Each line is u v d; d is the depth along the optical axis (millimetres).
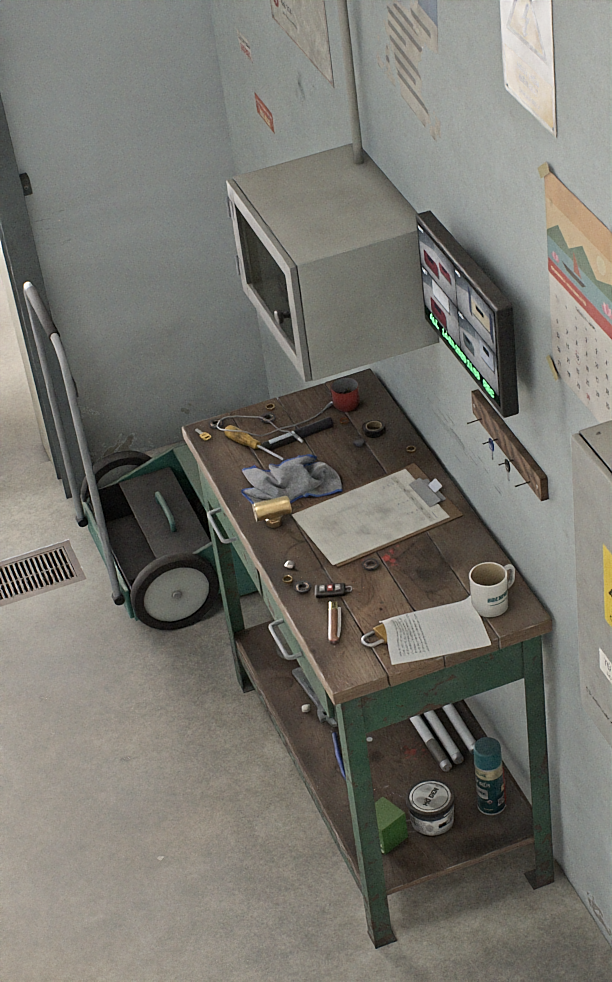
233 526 4776
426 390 4721
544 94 3484
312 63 4774
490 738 4724
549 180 3583
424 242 4132
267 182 4534
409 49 4086
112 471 5949
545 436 4030
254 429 4937
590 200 3442
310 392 5030
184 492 6058
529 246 3787
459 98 3900
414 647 4285
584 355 3685
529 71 3516
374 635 4328
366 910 4719
